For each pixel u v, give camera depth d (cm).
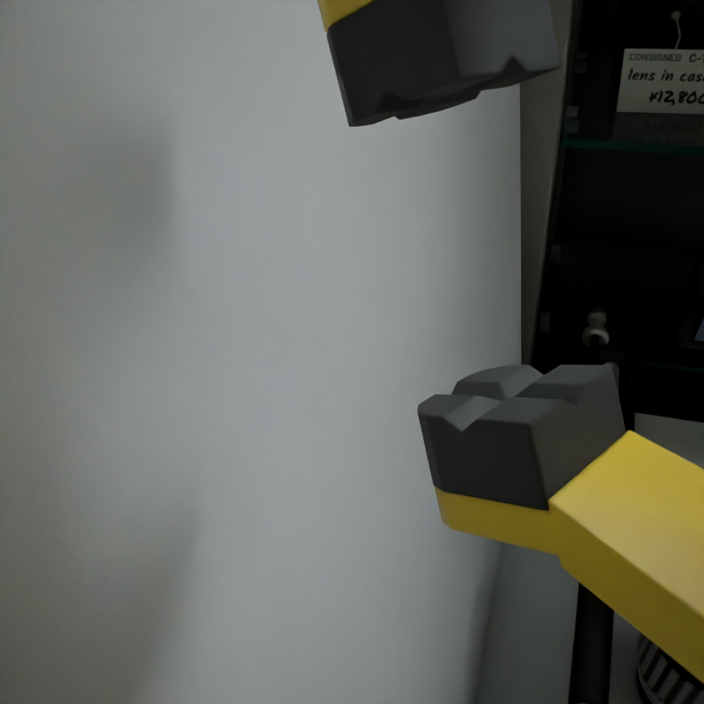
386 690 21.7
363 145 15.6
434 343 24.3
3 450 6.7
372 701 20.2
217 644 11.0
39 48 6.6
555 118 54.2
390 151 17.6
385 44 6.4
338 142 14.2
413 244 20.5
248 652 12.1
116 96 7.8
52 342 7.1
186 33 8.9
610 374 7.7
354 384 16.4
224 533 10.9
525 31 6.7
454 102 7.7
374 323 17.5
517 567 50.3
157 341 8.8
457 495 7.7
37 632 7.3
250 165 10.8
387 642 21.3
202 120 9.4
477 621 41.5
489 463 7.2
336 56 6.9
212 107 9.6
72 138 7.2
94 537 8.0
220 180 10.0
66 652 7.7
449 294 26.1
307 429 13.8
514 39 6.5
